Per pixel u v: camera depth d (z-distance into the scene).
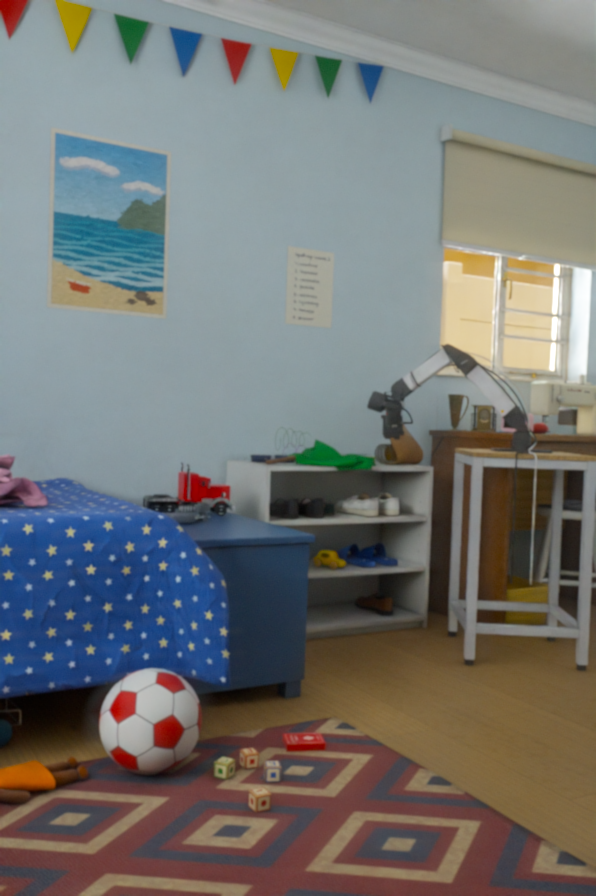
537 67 3.594
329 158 3.344
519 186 3.822
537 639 3.151
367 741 2.057
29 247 2.796
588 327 4.102
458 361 2.959
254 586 2.301
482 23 3.221
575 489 3.917
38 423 2.837
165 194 3.016
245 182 3.169
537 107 3.860
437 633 3.183
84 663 1.911
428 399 3.643
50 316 2.840
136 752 1.737
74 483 2.710
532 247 3.874
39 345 2.826
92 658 1.920
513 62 3.553
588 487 2.739
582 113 3.982
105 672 1.934
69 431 2.889
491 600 3.246
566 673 2.727
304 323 3.321
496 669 2.741
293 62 3.218
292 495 3.292
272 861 1.486
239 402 3.200
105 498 2.316
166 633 2.006
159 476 3.056
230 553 2.260
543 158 3.834
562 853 1.554
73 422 2.894
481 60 3.543
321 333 3.363
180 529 2.048
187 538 2.042
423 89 3.552
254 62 3.165
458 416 3.509
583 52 3.439
